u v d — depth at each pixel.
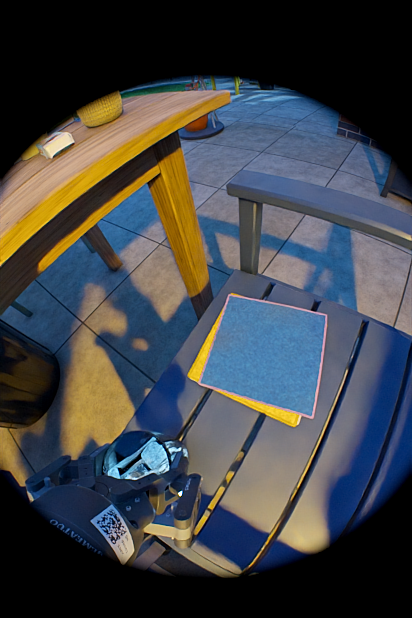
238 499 0.302
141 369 0.897
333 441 0.317
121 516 0.115
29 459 0.780
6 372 0.663
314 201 0.279
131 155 0.249
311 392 0.351
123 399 0.849
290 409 0.344
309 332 0.398
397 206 1.127
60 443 0.799
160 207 0.471
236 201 1.313
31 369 0.771
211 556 0.268
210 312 0.457
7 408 0.688
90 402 0.862
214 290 1.025
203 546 0.277
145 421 0.375
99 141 0.252
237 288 0.475
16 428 0.811
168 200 0.436
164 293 1.061
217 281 1.047
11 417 0.719
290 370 0.372
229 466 0.325
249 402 0.361
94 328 1.028
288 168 1.423
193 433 0.355
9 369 0.675
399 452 0.289
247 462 0.324
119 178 0.325
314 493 0.289
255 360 0.389
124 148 0.237
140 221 1.362
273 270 1.028
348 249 1.024
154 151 0.347
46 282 1.244
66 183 0.208
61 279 1.231
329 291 0.933
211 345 0.415
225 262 1.094
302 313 0.418
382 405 0.327
